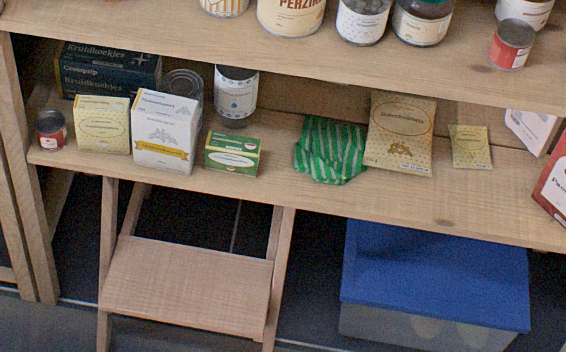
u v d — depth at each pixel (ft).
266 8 4.384
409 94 5.680
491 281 6.139
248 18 4.531
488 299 6.052
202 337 6.546
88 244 7.019
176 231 7.110
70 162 5.293
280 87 5.695
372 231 6.372
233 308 5.799
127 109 5.059
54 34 4.487
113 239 6.002
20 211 5.781
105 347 6.382
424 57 4.385
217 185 5.210
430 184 5.244
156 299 5.829
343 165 5.270
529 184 5.259
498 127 5.525
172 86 5.227
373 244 6.305
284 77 5.750
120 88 5.410
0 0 4.494
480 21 4.550
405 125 5.398
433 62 4.365
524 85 4.282
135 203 6.379
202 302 5.822
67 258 6.937
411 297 6.054
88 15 4.521
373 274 6.154
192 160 5.212
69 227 7.114
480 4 4.629
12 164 5.399
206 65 5.802
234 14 4.519
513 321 5.957
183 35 4.446
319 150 5.287
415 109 5.497
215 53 4.376
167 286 5.890
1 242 6.277
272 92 5.668
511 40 4.222
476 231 5.049
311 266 6.936
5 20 4.487
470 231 5.054
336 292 6.799
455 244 6.318
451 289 6.094
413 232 6.374
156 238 7.066
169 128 4.954
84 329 6.567
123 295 5.842
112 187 5.728
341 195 5.183
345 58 4.370
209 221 7.175
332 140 5.363
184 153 5.083
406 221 5.096
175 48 4.399
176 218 7.187
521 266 6.222
